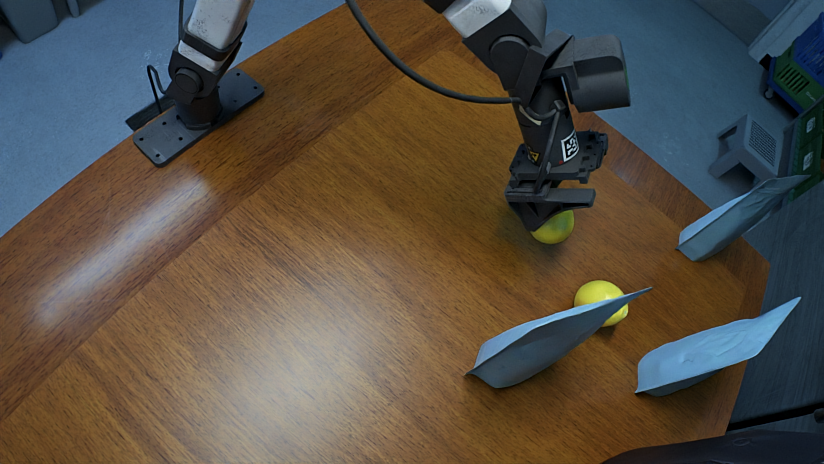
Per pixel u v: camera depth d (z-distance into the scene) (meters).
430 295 0.597
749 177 2.110
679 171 1.975
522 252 0.659
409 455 0.501
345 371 0.529
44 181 1.297
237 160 0.627
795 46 2.369
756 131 1.945
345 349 0.541
